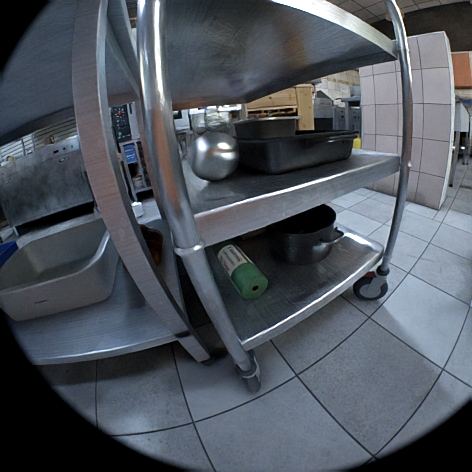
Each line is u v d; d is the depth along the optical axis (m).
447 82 0.723
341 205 1.306
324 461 0.119
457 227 0.788
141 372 0.326
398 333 0.394
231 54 0.361
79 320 0.275
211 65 0.411
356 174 0.292
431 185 1.031
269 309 0.349
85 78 0.143
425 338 0.341
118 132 1.487
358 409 0.225
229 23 0.226
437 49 0.680
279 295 0.384
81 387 0.201
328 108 2.846
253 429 0.214
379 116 1.260
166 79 0.115
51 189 1.263
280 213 0.230
